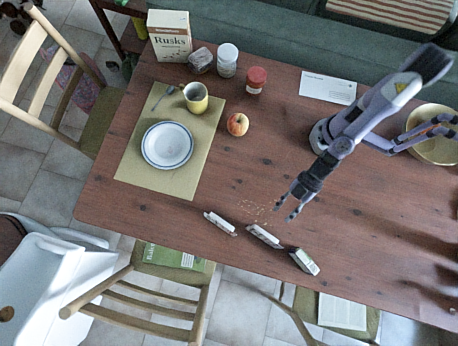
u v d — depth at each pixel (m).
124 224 0.799
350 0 0.921
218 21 0.970
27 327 0.614
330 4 0.947
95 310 0.668
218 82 0.938
